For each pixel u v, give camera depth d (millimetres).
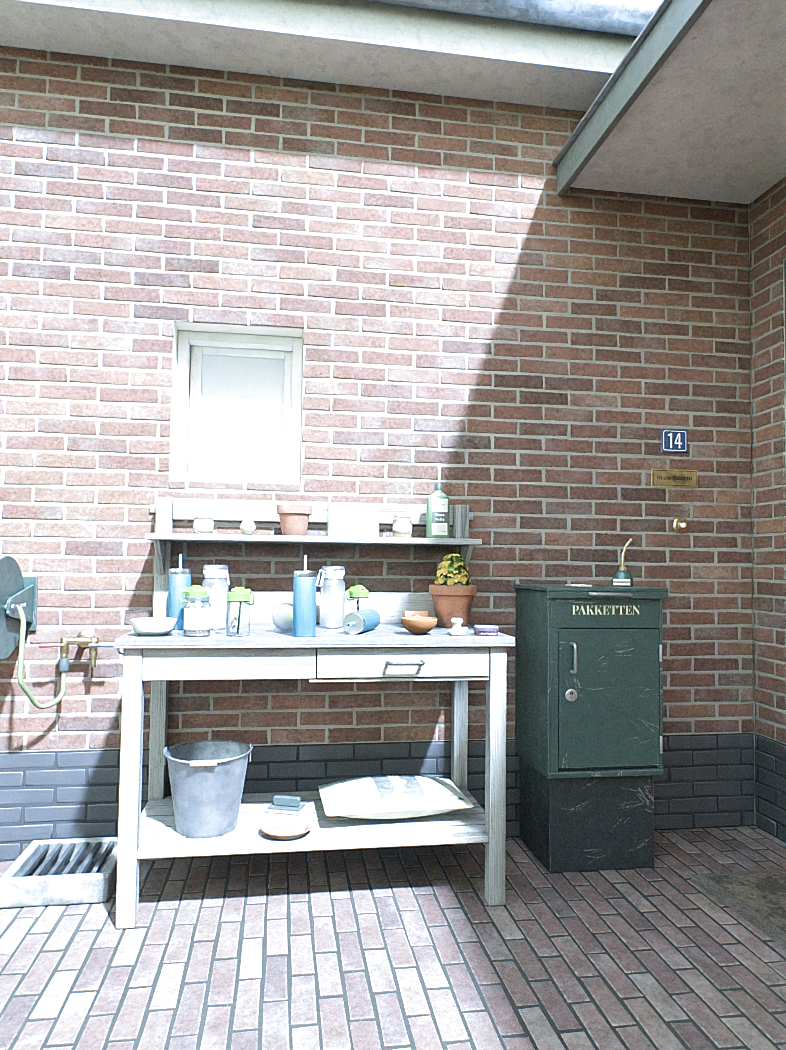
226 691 2690
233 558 2717
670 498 2995
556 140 2985
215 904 2252
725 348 3063
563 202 2977
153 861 2572
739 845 2786
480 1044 1614
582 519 2933
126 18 2523
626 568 2741
